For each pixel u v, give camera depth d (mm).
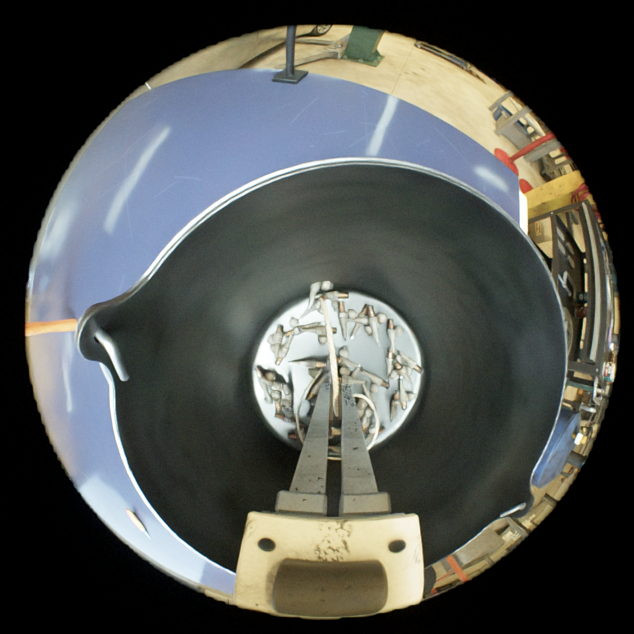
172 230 298
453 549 118
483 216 109
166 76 333
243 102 295
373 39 658
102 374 292
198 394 187
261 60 978
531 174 1200
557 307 108
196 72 507
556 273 663
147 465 108
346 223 150
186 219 300
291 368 315
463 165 332
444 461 227
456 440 231
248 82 291
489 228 115
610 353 370
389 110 317
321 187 109
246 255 143
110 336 73
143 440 112
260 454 257
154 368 126
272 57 983
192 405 176
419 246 168
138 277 296
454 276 182
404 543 50
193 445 166
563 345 111
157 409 131
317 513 76
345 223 149
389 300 310
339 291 315
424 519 176
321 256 200
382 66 1061
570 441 418
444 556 115
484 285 163
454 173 331
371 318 283
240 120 297
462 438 225
